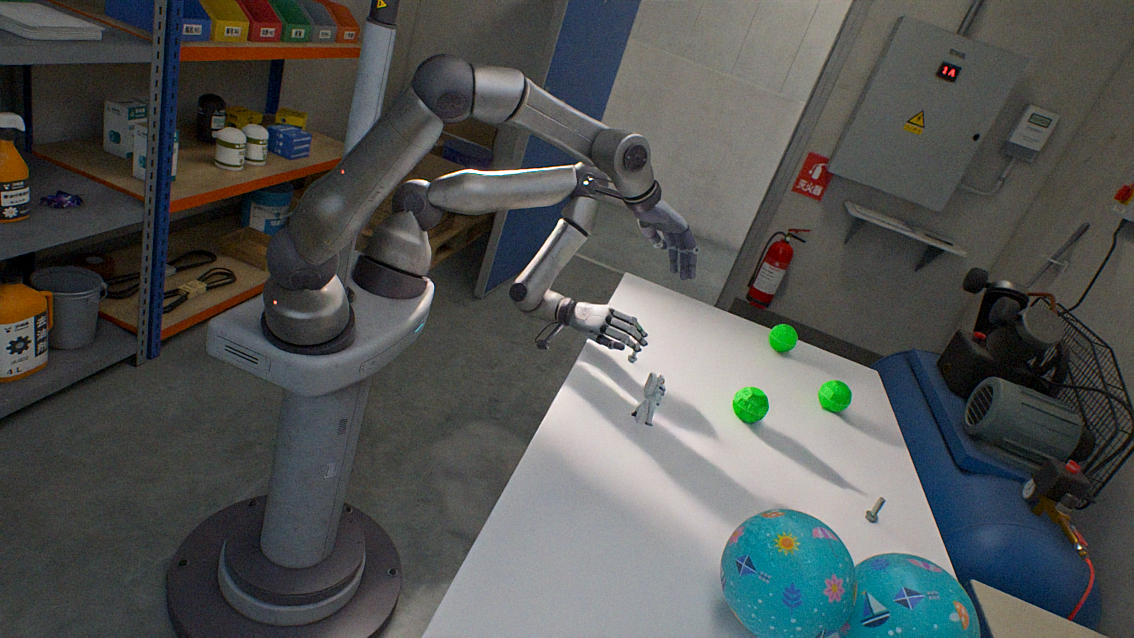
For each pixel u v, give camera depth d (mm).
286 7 2503
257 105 3120
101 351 2134
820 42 5105
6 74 2012
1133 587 2070
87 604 1544
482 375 2881
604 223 5321
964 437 2249
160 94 1924
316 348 1207
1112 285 2747
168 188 2091
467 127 4295
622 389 1447
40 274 2063
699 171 5650
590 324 1516
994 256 3831
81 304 2045
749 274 4211
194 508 1857
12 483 1752
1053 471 1913
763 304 4085
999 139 3627
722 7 5187
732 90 5372
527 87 1031
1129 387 2425
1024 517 1952
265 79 3102
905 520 1342
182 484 1914
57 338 2065
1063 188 3433
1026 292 2614
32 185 1945
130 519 1767
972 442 2234
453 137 4330
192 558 1671
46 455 1858
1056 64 3451
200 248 2872
